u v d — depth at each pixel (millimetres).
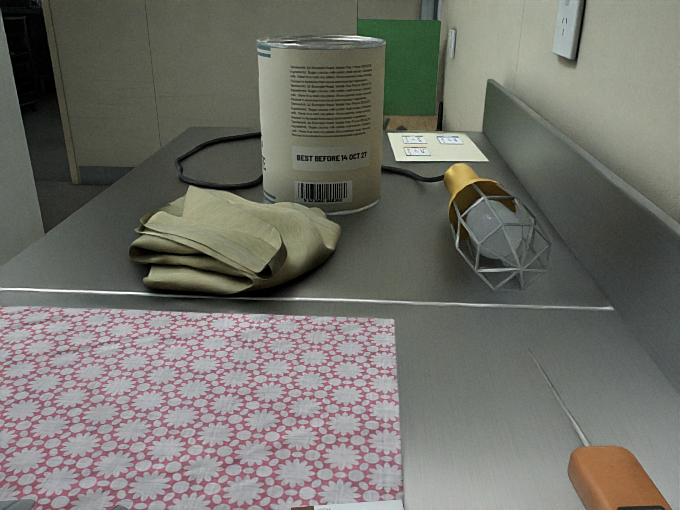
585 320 525
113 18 3527
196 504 335
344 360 465
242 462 364
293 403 416
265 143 767
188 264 588
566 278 601
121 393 425
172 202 765
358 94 716
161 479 351
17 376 443
